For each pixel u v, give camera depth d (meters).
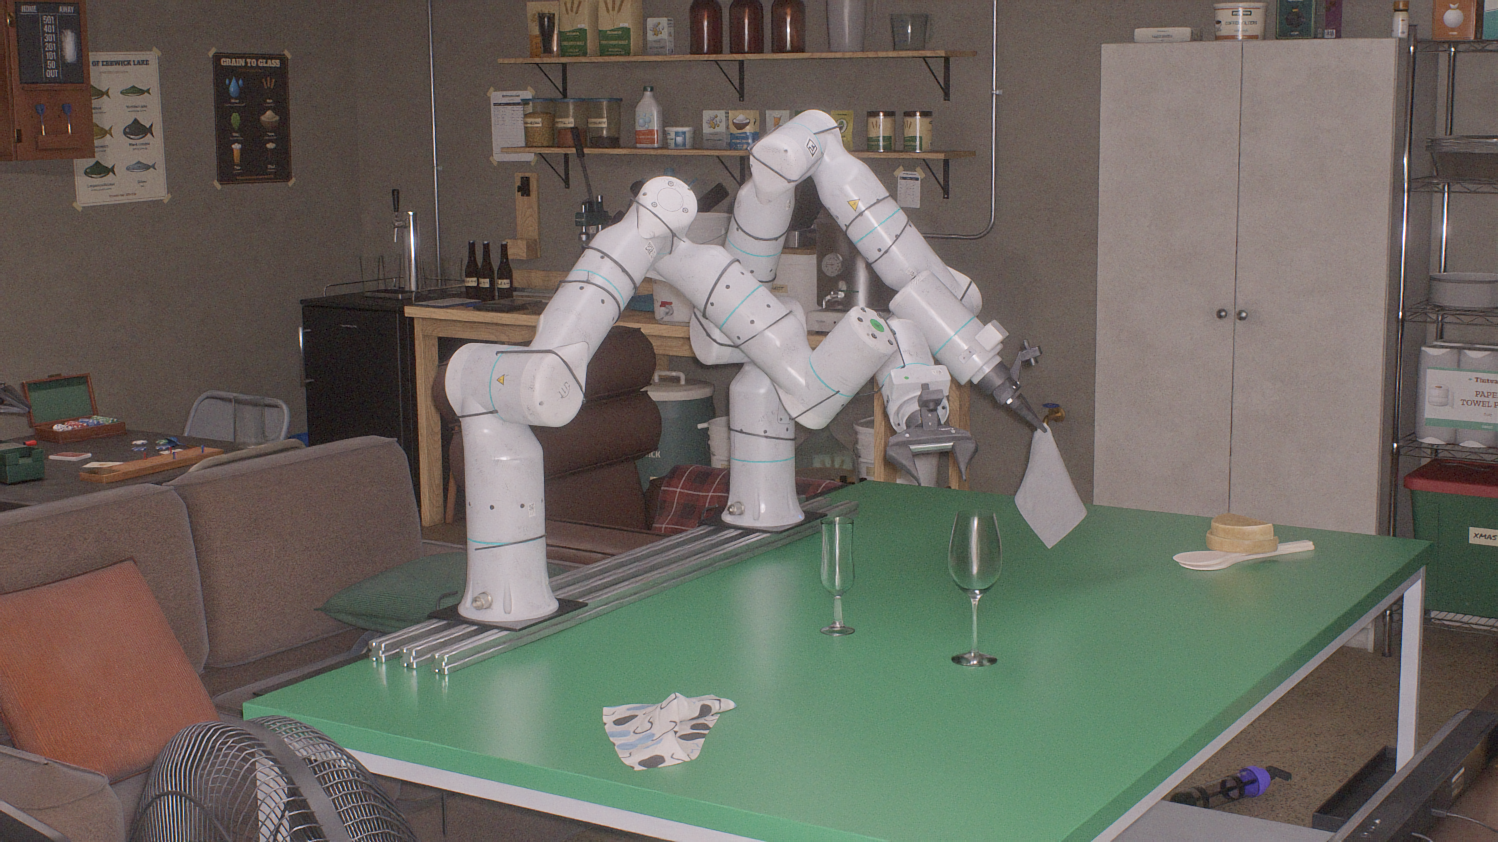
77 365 7.485
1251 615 3.278
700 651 3.103
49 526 3.827
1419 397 5.848
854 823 2.380
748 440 3.800
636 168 7.795
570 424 5.333
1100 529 3.911
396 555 4.562
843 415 7.428
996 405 7.070
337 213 8.528
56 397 5.797
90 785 3.277
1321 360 5.929
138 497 4.007
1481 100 6.021
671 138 7.444
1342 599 3.372
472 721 2.774
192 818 1.694
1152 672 2.970
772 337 3.327
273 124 8.187
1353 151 5.791
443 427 7.947
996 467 7.104
